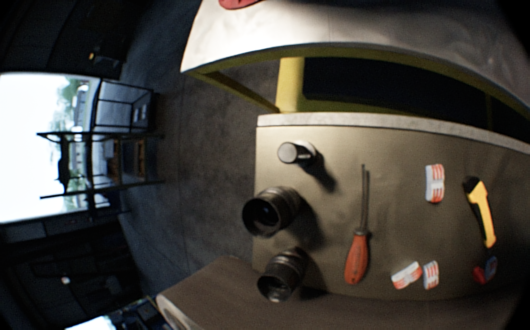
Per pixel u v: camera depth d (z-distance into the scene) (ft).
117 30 8.850
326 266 0.605
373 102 1.801
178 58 5.362
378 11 0.426
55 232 6.414
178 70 5.338
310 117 0.627
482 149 0.223
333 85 1.936
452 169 0.325
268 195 0.499
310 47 0.703
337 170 0.573
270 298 0.491
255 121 3.790
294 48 0.734
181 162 5.351
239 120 4.015
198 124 4.792
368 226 0.517
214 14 0.952
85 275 7.591
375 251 0.499
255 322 0.472
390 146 0.464
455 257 0.285
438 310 0.245
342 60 1.812
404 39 0.403
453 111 1.052
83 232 8.967
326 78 1.970
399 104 1.534
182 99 5.192
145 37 7.832
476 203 0.229
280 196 0.522
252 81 3.747
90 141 3.407
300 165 0.578
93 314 7.229
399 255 0.444
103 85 17.860
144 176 5.359
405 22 0.367
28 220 3.959
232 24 0.869
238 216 4.246
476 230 0.232
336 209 0.581
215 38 0.951
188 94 5.011
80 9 4.102
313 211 0.629
